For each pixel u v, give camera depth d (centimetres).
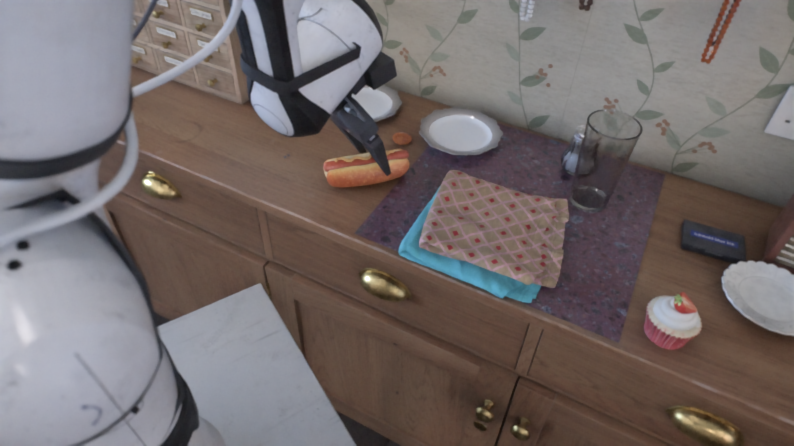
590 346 75.6
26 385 26.5
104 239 34.2
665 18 87.9
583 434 90.3
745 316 75.7
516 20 99.6
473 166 101.6
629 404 83.5
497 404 97.2
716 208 95.4
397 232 88.2
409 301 94.8
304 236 98.3
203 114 111.2
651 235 89.9
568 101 104.1
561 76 101.8
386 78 82.4
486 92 111.3
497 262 80.9
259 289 77.2
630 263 85.0
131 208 120.2
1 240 29.3
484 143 105.9
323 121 63.3
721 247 86.4
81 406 28.1
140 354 30.4
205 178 96.8
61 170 30.5
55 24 24.6
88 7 25.4
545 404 90.4
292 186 95.7
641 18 89.6
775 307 77.7
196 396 65.1
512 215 89.5
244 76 111.7
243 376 67.3
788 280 80.8
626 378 80.4
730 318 78.0
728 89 89.7
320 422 63.3
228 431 62.2
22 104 25.5
